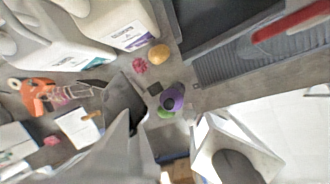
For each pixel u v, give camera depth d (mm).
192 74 486
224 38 161
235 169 615
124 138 96
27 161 790
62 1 252
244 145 689
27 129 688
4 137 631
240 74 436
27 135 683
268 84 450
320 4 98
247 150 693
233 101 486
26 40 334
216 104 501
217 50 429
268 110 1314
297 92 1233
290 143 1368
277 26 104
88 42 396
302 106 1258
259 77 448
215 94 491
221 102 495
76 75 593
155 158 1679
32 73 628
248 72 430
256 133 1401
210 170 776
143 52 502
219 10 166
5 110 712
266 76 444
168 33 463
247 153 698
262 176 688
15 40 339
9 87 669
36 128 719
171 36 464
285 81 440
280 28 104
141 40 422
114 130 92
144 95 557
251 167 654
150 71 518
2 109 713
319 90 1207
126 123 112
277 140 1382
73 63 423
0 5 170
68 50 347
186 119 390
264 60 416
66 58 380
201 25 174
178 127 1579
